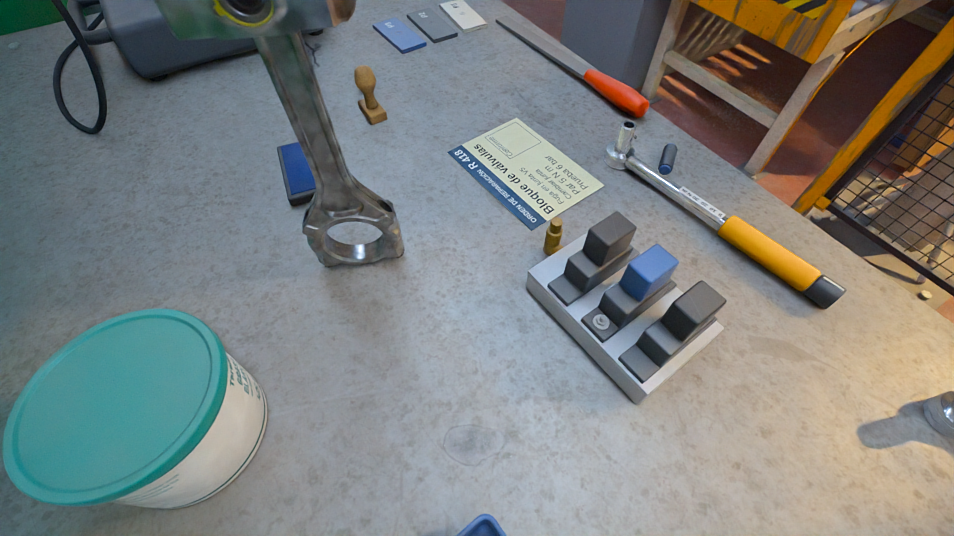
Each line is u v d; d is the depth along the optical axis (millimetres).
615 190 464
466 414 330
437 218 441
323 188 328
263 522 289
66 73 587
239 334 367
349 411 331
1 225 434
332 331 369
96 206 449
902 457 313
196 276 400
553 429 323
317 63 602
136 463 232
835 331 370
